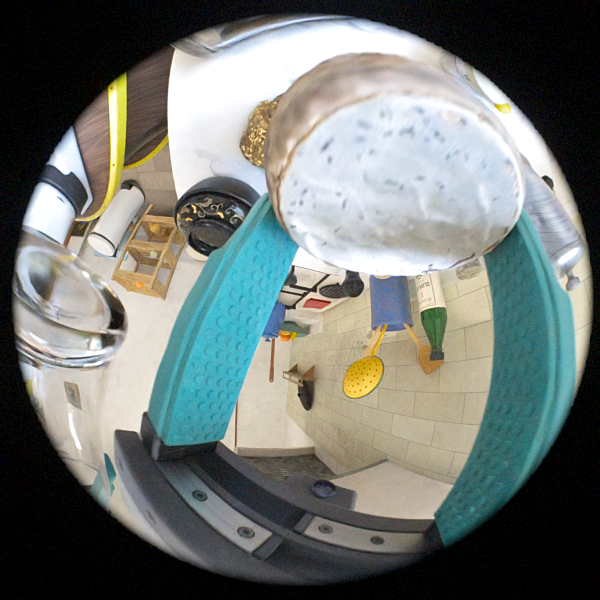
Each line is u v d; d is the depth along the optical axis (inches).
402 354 17.86
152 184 35.21
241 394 49.51
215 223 7.44
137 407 33.78
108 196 6.16
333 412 27.67
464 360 10.49
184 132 4.76
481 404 7.39
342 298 30.34
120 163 4.58
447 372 11.82
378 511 5.36
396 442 13.92
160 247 41.43
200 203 6.61
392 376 18.34
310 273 22.89
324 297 30.65
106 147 2.69
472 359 9.74
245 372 2.13
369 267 2.26
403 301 14.88
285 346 59.56
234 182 7.04
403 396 15.83
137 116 4.63
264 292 2.28
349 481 10.40
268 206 2.08
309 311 38.91
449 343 12.48
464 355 10.63
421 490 6.27
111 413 27.29
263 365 55.03
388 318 14.75
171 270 50.44
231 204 7.04
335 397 28.49
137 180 31.47
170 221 44.60
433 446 9.68
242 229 2.00
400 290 15.24
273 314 28.10
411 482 7.97
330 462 23.27
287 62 2.17
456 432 8.33
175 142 5.16
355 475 11.37
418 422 12.66
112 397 30.00
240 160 7.17
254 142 5.40
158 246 41.23
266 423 48.79
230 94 3.43
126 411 31.03
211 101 3.54
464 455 6.25
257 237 2.00
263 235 2.05
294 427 42.67
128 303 42.83
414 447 11.53
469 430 7.26
